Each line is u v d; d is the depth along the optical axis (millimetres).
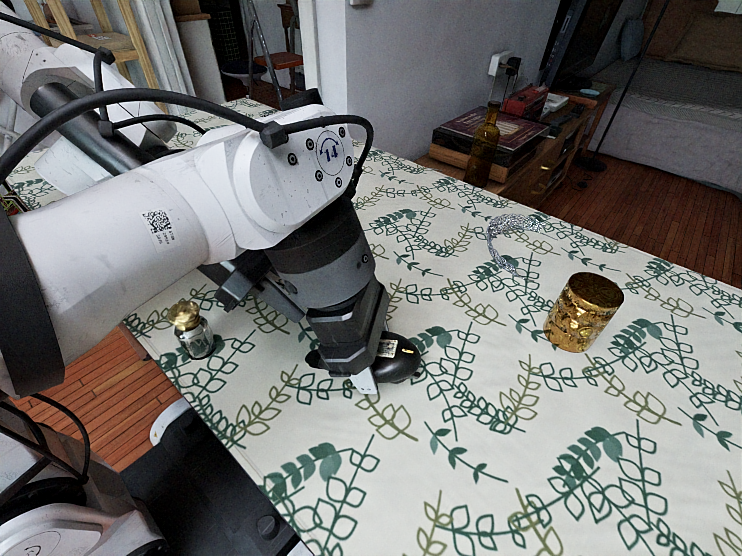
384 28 1034
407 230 686
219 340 487
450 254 636
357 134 1154
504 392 441
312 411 417
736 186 2389
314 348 481
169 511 870
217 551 816
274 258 294
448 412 420
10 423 464
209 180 193
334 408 420
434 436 399
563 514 347
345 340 343
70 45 337
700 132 2407
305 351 477
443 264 615
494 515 345
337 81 1035
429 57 1262
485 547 327
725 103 2504
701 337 513
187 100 170
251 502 869
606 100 2539
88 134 298
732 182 2402
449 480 367
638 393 445
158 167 192
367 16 967
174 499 889
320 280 298
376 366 396
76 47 337
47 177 326
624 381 457
